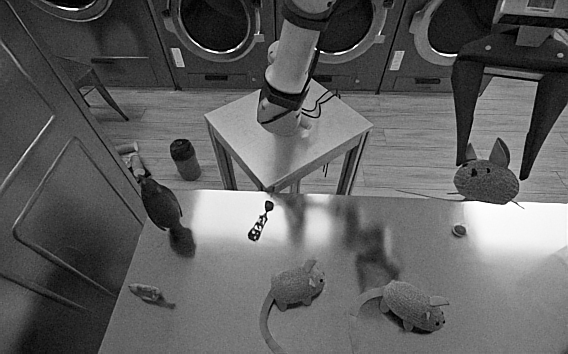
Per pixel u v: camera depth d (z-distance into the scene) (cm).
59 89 77.8
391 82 231.1
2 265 64.1
